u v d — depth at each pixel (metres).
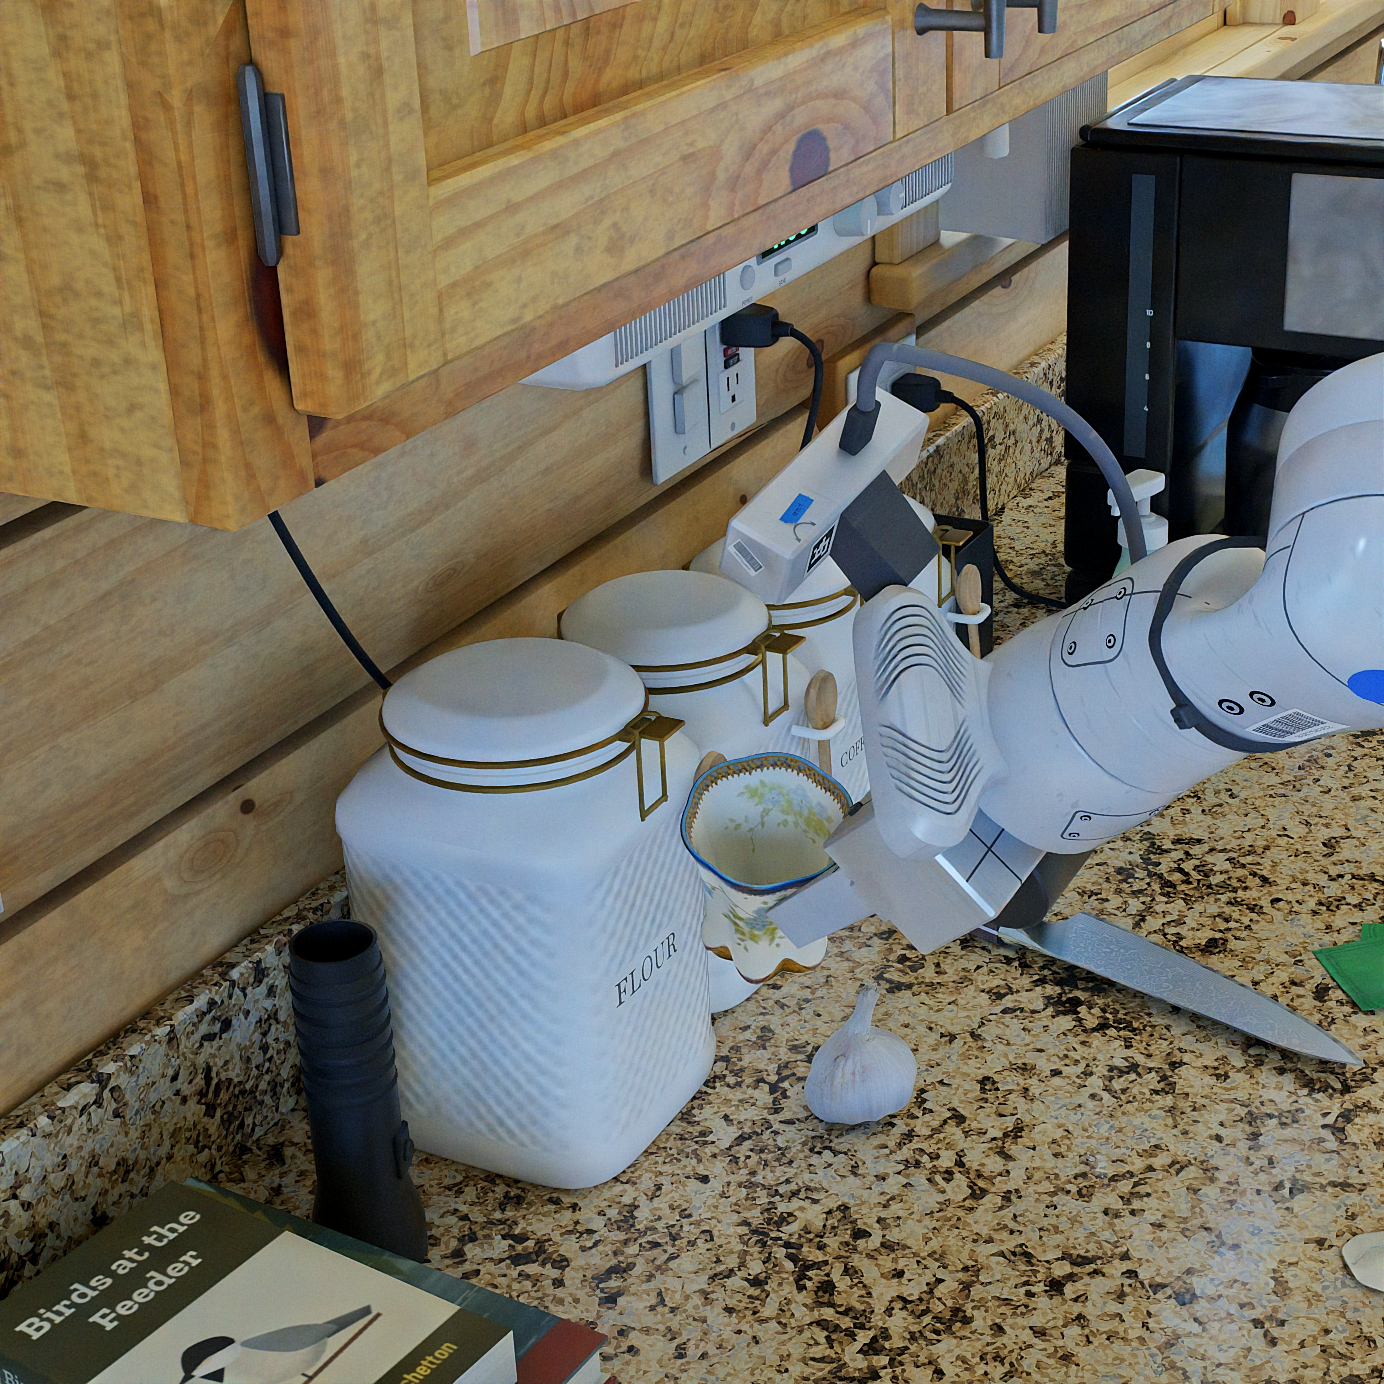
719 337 1.569
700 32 0.879
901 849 0.773
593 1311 1.111
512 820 1.124
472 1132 1.202
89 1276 1.012
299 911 1.258
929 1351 1.076
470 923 1.147
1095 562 1.769
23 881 1.114
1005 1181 1.186
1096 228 1.671
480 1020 1.169
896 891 0.828
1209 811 1.523
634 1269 1.137
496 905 1.134
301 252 0.692
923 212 1.785
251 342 0.701
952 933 0.823
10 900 1.112
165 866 1.205
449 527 1.351
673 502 1.613
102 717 1.124
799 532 0.781
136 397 0.707
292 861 1.279
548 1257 1.149
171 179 0.669
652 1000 1.198
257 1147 1.241
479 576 1.401
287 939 1.238
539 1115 1.177
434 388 0.786
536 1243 1.159
